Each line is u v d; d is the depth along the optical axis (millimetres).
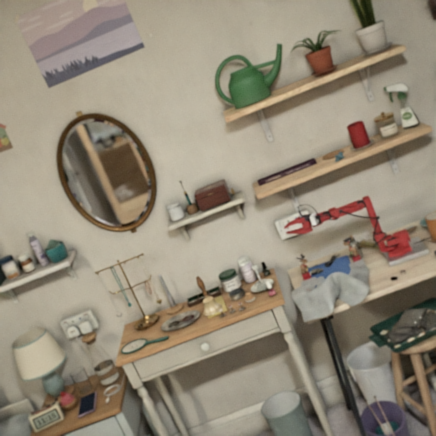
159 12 2597
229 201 2693
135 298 2805
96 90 2669
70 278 2876
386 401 2722
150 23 2607
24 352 2743
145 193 2776
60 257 2724
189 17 2605
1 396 3016
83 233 2825
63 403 2740
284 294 2924
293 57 2657
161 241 2844
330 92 2697
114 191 2770
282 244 2862
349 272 2588
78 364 2985
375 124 2737
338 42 2646
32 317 2919
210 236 2844
